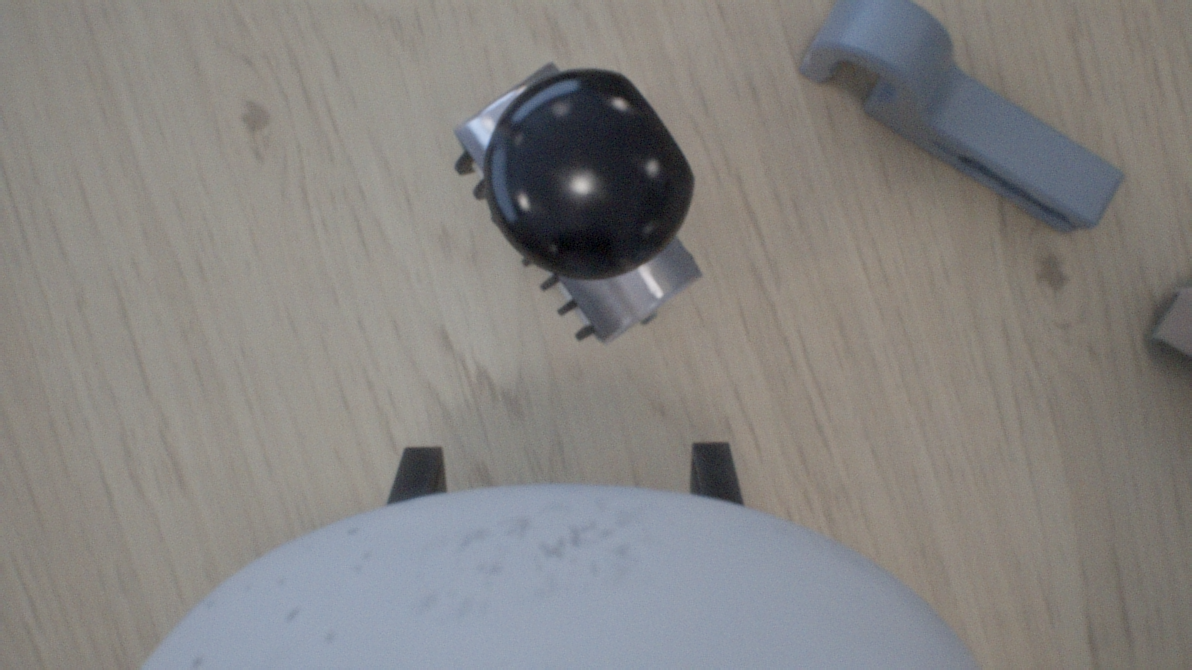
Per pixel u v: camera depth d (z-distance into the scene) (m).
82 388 0.228
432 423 0.233
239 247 0.229
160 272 0.229
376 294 0.232
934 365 0.240
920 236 0.239
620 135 0.134
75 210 0.227
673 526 0.068
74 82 0.226
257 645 0.061
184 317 0.229
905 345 0.239
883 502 0.240
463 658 0.055
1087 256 0.241
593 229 0.135
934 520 0.241
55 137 0.226
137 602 0.230
